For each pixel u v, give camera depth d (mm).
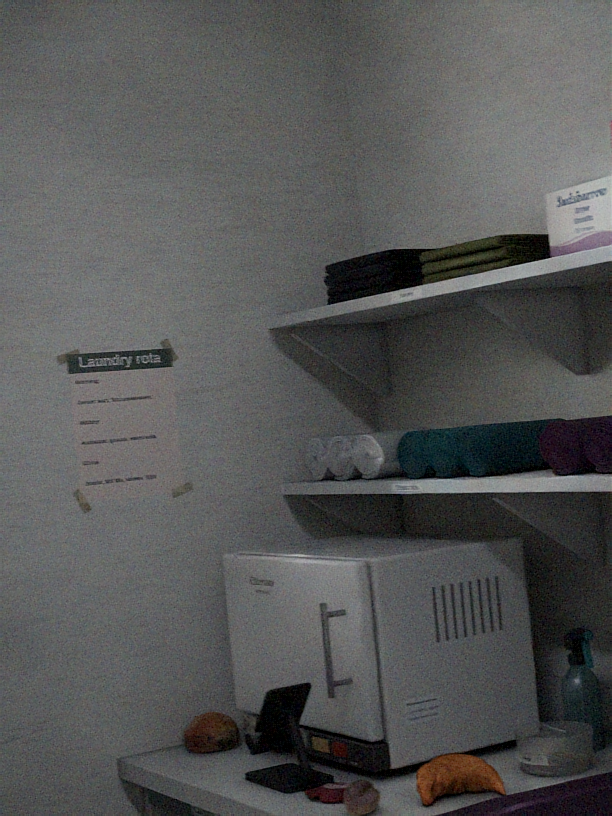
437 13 2801
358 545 2650
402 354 2980
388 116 2959
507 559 2523
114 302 2779
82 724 2704
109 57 2800
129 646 2759
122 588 2758
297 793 2352
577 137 2504
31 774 2650
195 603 2832
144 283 2813
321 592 2461
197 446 2852
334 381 3017
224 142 2917
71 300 2736
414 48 2870
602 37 2436
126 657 2755
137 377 2793
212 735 2695
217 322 2888
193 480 2844
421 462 2560
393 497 3006
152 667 2780
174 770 2590
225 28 2931
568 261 2161
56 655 2685
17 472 2666
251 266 2933
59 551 2699
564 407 2583
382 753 2377
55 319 2718
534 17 2572
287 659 2572
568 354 2500
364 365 2987
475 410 2794
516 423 2460
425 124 2858
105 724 2727
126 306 2791
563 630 2629
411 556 2424
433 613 2440
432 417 2911
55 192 2731
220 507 2870
